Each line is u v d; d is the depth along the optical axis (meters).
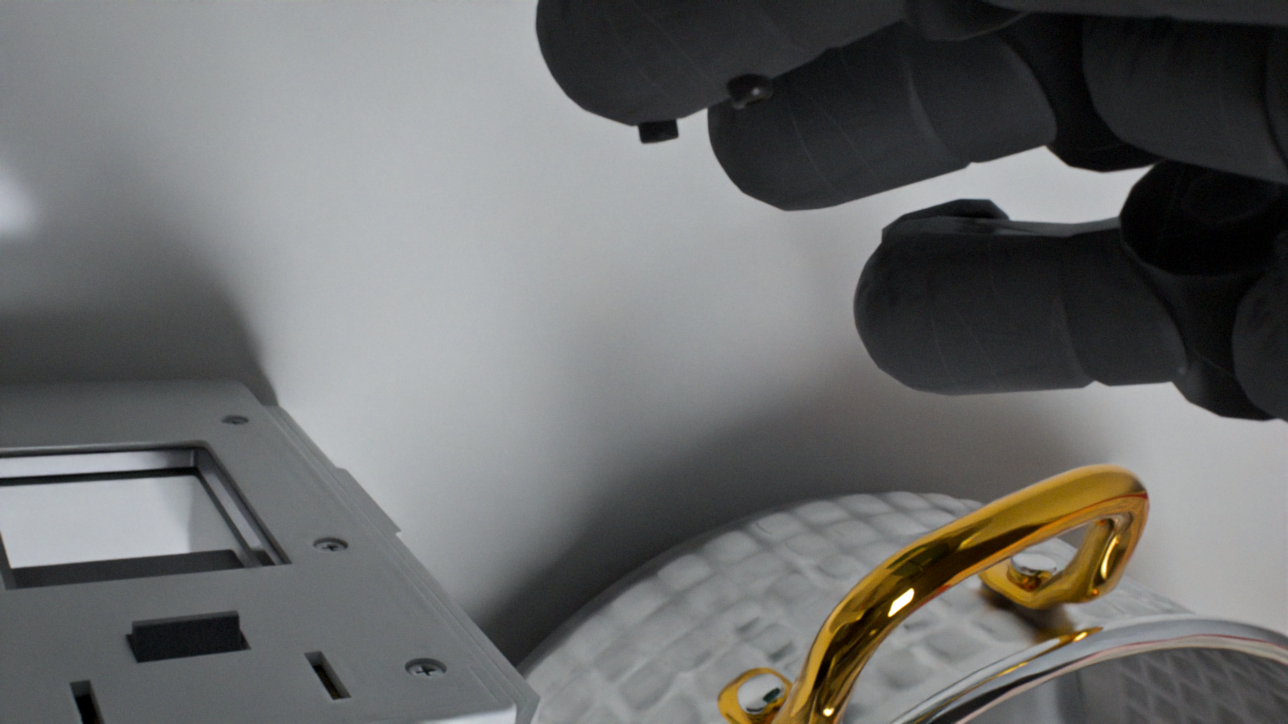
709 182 0.309
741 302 0.322
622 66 0.086
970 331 0.101
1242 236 0.090
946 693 0.241
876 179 0.099
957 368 0.103
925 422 0.361
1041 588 0.266
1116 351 0.097
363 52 0.264
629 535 0.326
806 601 0.281
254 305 0.268
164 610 0.176
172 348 0.263
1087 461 0.395
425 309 0.285
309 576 0.190
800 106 0.097
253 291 0.267
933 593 0.215
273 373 0.274
